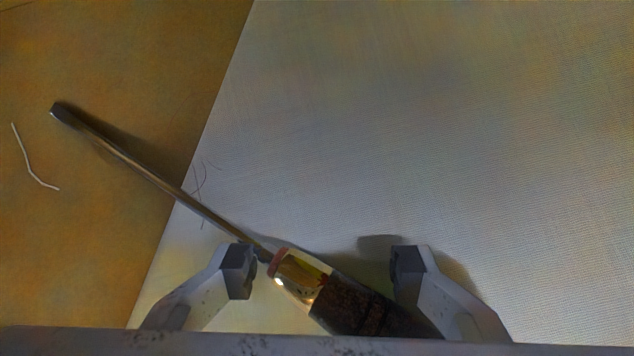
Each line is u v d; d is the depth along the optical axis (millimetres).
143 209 145
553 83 136
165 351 73
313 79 147
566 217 127
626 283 122
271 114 146
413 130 138
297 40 150
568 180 129
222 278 111
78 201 149
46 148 155
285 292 115
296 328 130
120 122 153
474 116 137
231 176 143
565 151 131
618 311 121
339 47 148
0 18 170
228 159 144
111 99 156
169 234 141
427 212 133
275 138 144
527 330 122
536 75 137
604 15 139
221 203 141
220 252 118
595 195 128
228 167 144
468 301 91
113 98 156
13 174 154
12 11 170
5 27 168
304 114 144
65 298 142
